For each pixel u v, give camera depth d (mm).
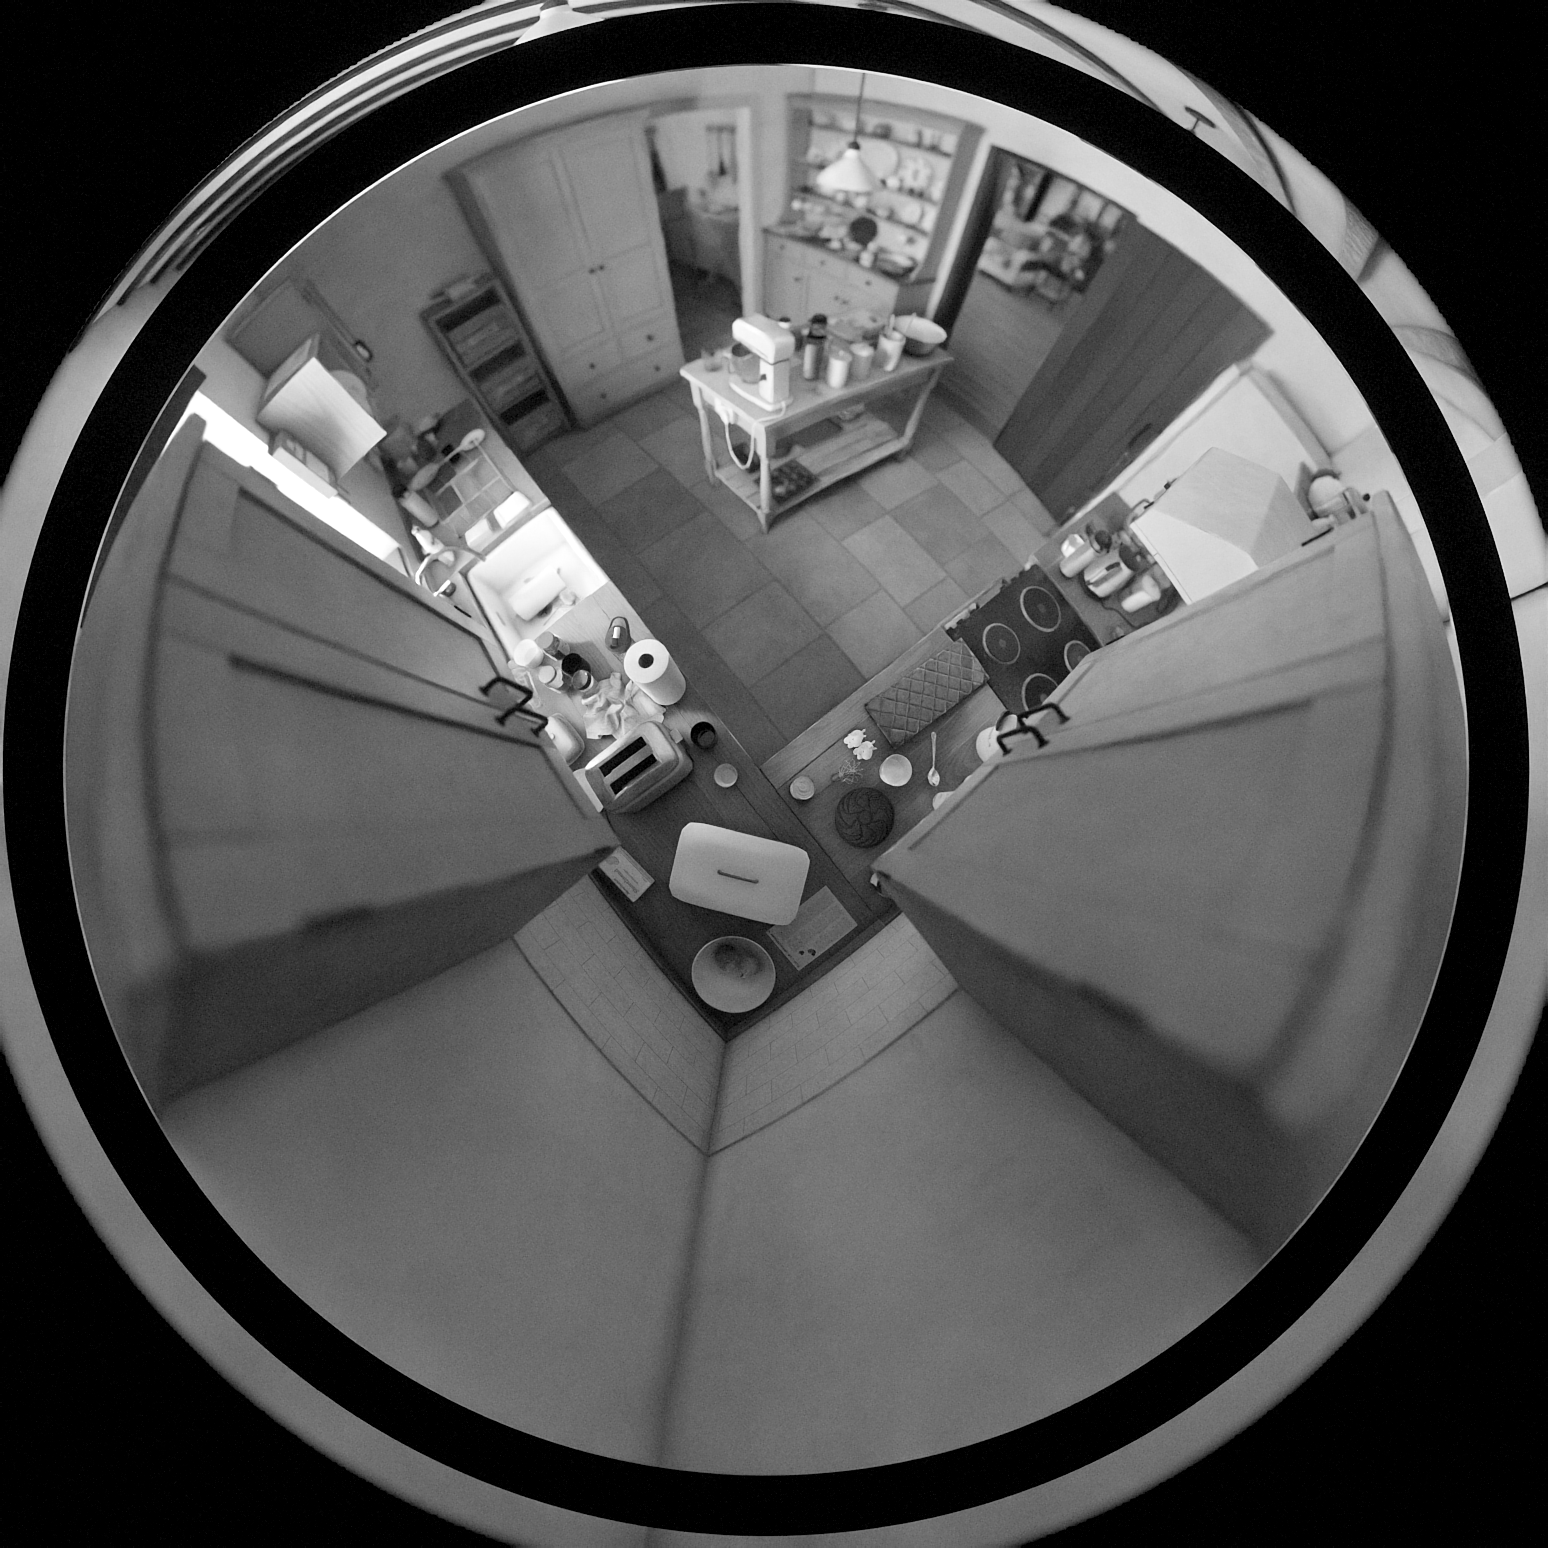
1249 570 340
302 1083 180
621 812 1018
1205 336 639
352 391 617
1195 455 876
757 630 2175
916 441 2343
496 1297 158
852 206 1258
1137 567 1027
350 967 198
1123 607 1247
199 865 80
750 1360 177
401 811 255
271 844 127
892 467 2309
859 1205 349
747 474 2100
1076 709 540
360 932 176
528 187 599
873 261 1476
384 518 1052
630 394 2248
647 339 1889
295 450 531
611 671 1201
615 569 2216
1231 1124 72
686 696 1193
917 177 881
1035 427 1926
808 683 2148
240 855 105
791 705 2135
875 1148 429
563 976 689
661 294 1609
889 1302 202
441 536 1263
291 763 168
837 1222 338
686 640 2168
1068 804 353
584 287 1321
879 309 1770
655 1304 260
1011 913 276
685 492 2274
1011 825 419
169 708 81
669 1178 488
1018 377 2484
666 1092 669
